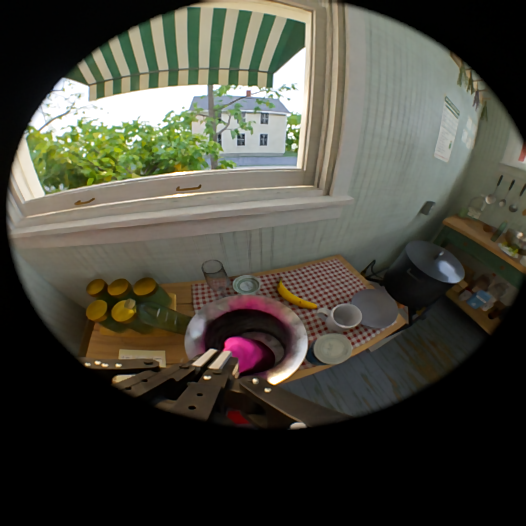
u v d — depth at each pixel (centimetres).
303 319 40.3
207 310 18.5
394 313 35.6
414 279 47.6
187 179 39.7
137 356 21.5
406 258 54.5
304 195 48.7
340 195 50.7
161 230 38.8
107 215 32.3
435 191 80.2
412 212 81.0
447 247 121.4
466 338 48.1
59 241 27.3
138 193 36.8
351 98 32.7
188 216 36.3
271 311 20.0
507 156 52.0
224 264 55.1
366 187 55.1
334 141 41.2
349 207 58.0
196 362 5.5
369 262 97.4
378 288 94.6
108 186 32.4
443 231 87.5
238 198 42.8
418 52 25.1
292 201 45.0
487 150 68.4
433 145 55.5
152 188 37.6
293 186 51.1
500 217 67.4
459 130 57.0
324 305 45.0
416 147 52.3
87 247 33.8
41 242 24.1
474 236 62.8
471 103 47.4
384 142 46.1
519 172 45.4
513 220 55.6
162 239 42.0
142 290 32.3
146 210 36.0
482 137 68.5
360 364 58.0
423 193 74.5
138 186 35.8
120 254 39.5
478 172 82.7
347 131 38.4
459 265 43.1
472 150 77.2
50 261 29.1
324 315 41.3
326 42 24.8
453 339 52.8
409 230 94.5
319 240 63.3
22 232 17.7
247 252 54.9
